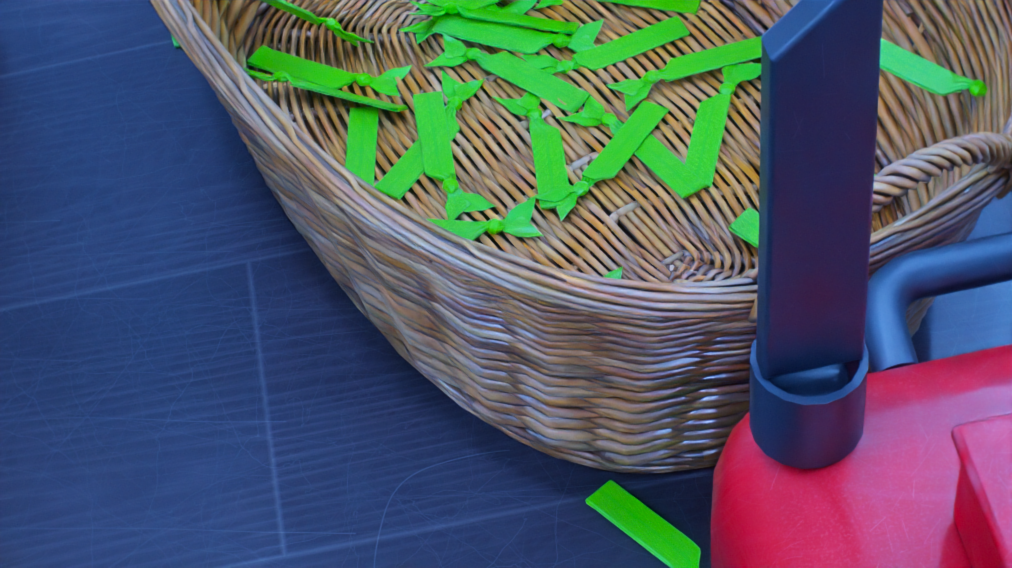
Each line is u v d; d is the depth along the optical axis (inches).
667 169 40.76
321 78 43.64
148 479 37.28
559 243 39.86
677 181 40.48
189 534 36.35
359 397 38.19
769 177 22.24
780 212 22.64
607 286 29.95
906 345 27.81
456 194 40.85
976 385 26.30
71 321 40.15
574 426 35.20
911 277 28.26
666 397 33.37
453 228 40.18
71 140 43.81
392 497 36.54
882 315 27.99
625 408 33.82
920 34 38.47
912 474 25.34
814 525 25.14
